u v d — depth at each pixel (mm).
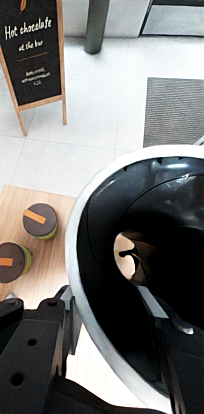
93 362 279
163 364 52
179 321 51
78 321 78
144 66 1679
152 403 61
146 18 1716
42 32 978
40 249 351
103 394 264
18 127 1545
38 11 907
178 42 1760
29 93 1223
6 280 250
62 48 1054
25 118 1578
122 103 1535
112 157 1340
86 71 1732
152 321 58
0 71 1853
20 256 260
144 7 1631
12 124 1565
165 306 74
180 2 1562
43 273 333
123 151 1351
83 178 1295
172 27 1733
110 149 1369
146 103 1508
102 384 269
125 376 65
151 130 1399
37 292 322
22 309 64
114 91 1597
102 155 1356
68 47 1898
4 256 262
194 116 1409
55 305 64
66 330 62
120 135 1410
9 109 1637
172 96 1508
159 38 1810
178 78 1579
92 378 272
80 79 1699
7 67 1070
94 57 1798
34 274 334
